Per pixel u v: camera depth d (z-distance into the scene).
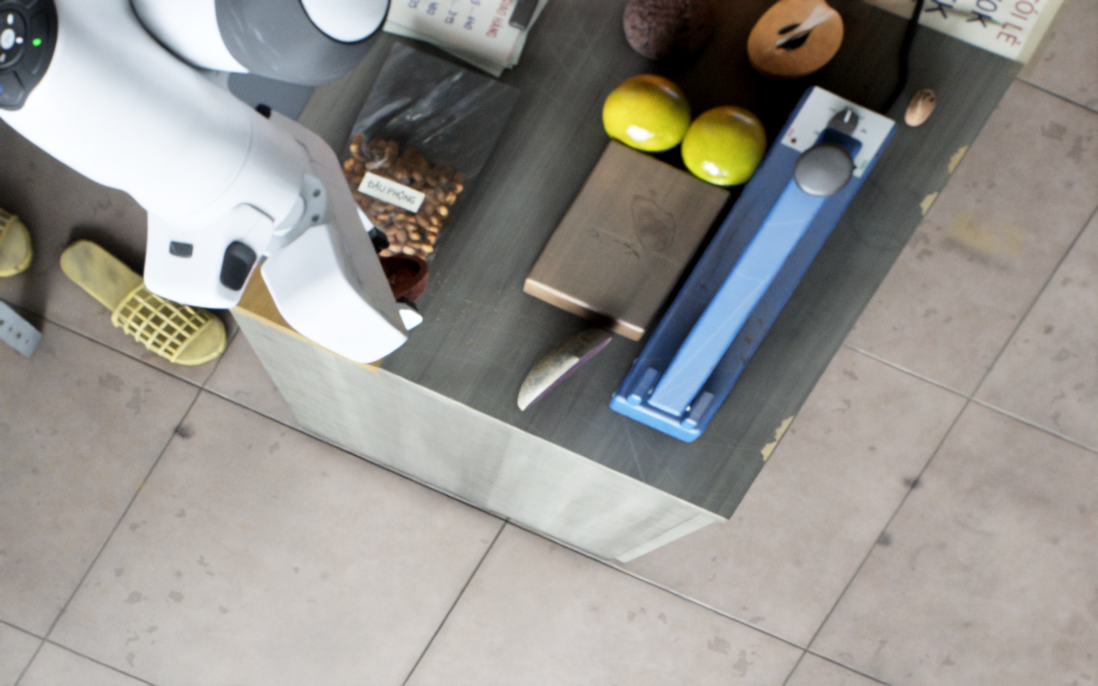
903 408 2.078
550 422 1.312
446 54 1.300
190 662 2.070
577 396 1.311
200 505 2.063
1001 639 2.091
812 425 2.076
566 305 1.289
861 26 1.306
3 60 0.799
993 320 2.076
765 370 1.314
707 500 1.317
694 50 1.293
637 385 1.223
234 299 0.922
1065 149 2.070
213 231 0.902
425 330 1.307
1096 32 2.066
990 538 2.086
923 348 2.076
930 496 2.082
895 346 2.075
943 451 2.081
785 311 1.313
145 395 2.057
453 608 2.075
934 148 1.311
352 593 2.071
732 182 1.266
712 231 1.309
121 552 2.063
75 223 2.048
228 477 2.063
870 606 2.086
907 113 1.297
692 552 2.079
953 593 2.088
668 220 1.266
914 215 1.312
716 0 1.303
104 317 2.052
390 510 2.068
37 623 2.064
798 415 2.075
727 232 1.256
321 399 1.692
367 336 0.958
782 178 1.255
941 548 2.085
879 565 2.084
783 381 1.315
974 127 1.311
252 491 2.064
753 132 1.245
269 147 0.891
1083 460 2.085
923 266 2.072
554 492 1.630
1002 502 2.085
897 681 2.090
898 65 1.308
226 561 2.066
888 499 2.081
